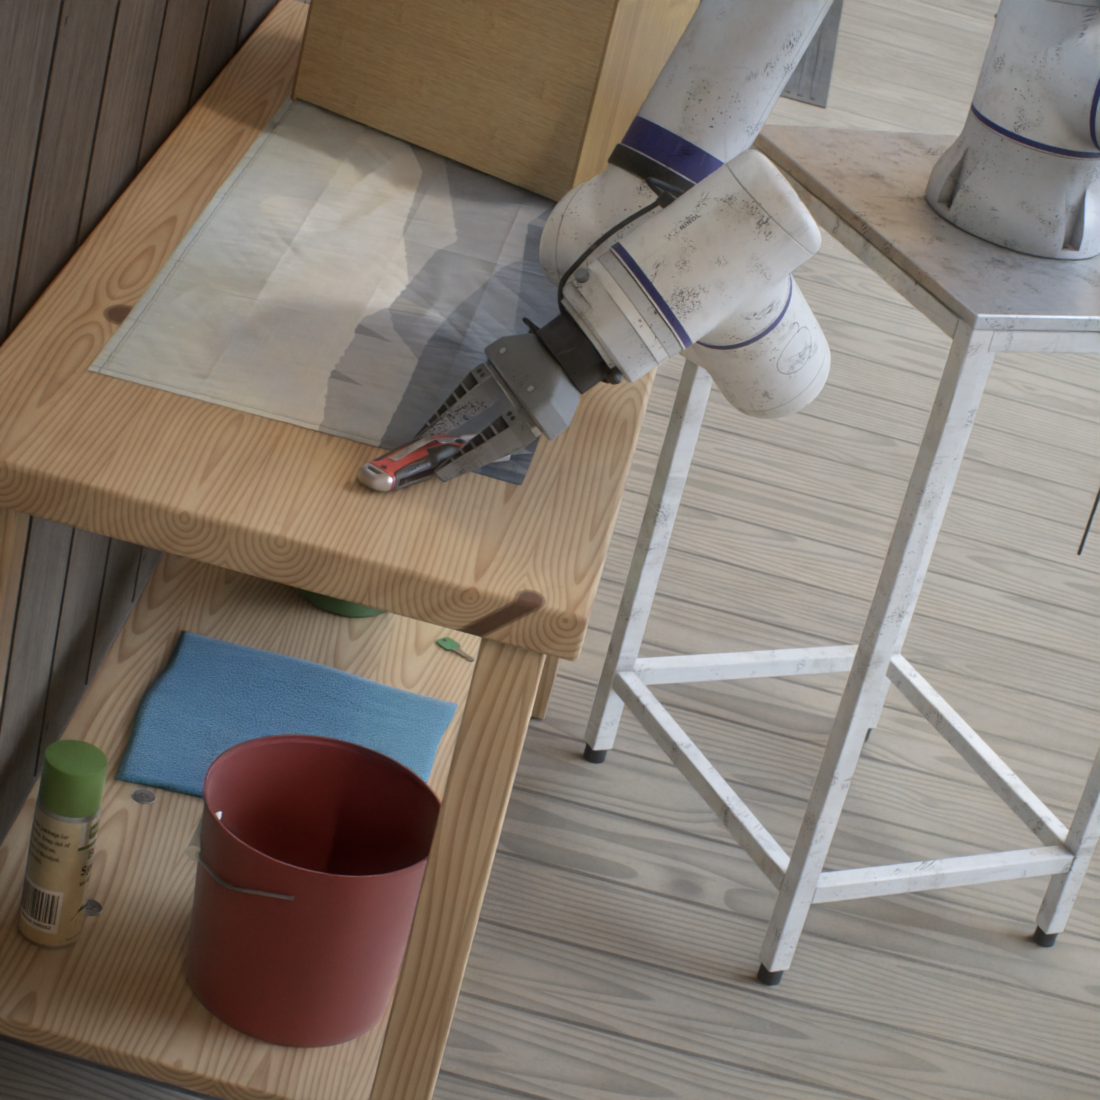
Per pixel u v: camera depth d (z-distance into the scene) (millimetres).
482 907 3208
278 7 3260
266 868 2471
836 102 5952
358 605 3237
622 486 2397
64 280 2503
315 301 2576
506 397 2491
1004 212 2989
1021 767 3741
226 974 2546
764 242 2285
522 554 2254
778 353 2390
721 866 3386
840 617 3989
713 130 2450
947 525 4318
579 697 3649
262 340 2482
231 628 3169
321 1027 2559
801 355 2416
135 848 2774
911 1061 3130
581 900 3263
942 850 3522
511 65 2872
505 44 2867
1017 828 3606
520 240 2805
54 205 2464
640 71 2919
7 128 2222
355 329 2543
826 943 3294
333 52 2960
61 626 3031
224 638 3148
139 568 3445
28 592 2806
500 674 2248
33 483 2201
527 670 2243
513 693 2253
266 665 3109
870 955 3292
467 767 2288
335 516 2240
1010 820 3619
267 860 2463
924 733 3762
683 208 2300
